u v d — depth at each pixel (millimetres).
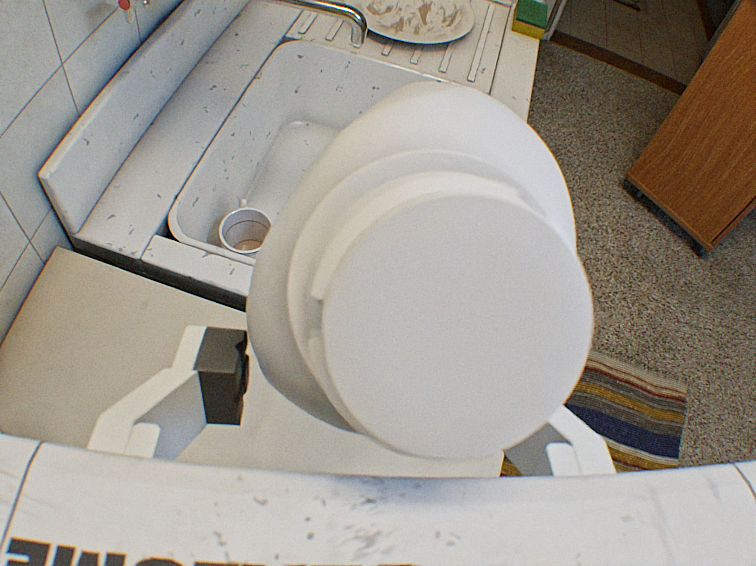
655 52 2568
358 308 66
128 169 717
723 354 1731
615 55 2464
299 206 95
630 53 2508
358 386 68
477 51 944
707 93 1489
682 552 80
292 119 1024
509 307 68
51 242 638
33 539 70
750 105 1398
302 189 97
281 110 979
